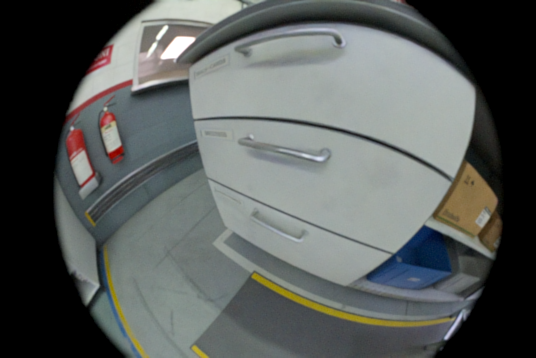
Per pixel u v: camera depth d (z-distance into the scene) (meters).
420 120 0.094
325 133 0.184
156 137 0.807
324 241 0.319
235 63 0.172
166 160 0.967
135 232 0.625
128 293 0.263
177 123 0.947
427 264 0.317
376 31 0.051
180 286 0.452
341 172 0.205
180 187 1.123
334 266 0.363
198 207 0.927
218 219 0.852
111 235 0.498
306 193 0.267
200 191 1.086
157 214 0.814
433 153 0.100
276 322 0.388
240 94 0.211
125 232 0.588
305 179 0.250
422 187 0.133
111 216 0.511
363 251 0.268
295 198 0.289
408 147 0.124
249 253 0.674
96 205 0.342
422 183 0.130
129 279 0.338
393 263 0.282
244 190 0.372
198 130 0.336
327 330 0.342
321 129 0.184
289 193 0.290
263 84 0.181
